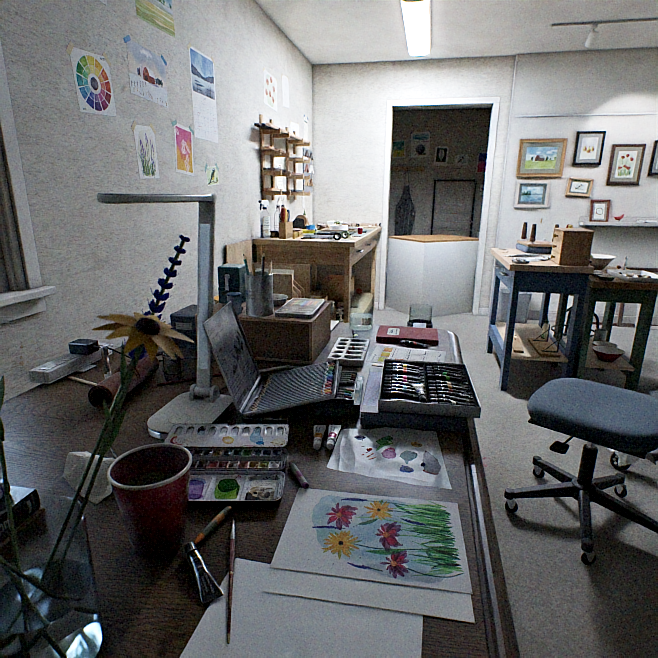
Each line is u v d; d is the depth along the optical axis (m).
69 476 0.709
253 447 0.788
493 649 0.467
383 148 4.577
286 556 0.567
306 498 0.677
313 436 0.855
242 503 0.652
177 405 0.931
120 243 1.873
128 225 1.915
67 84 1.552
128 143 1.881
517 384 3.051
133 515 0.531
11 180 1.356
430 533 0.609
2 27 1.310
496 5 3.077
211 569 0.548
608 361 2.829
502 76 4.203
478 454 0.820
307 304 1.315
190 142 2.356
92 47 1.652
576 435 1.517
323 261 3.216
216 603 0.502
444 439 0.849
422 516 0.640
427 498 0.682
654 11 3.149
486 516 0.657
